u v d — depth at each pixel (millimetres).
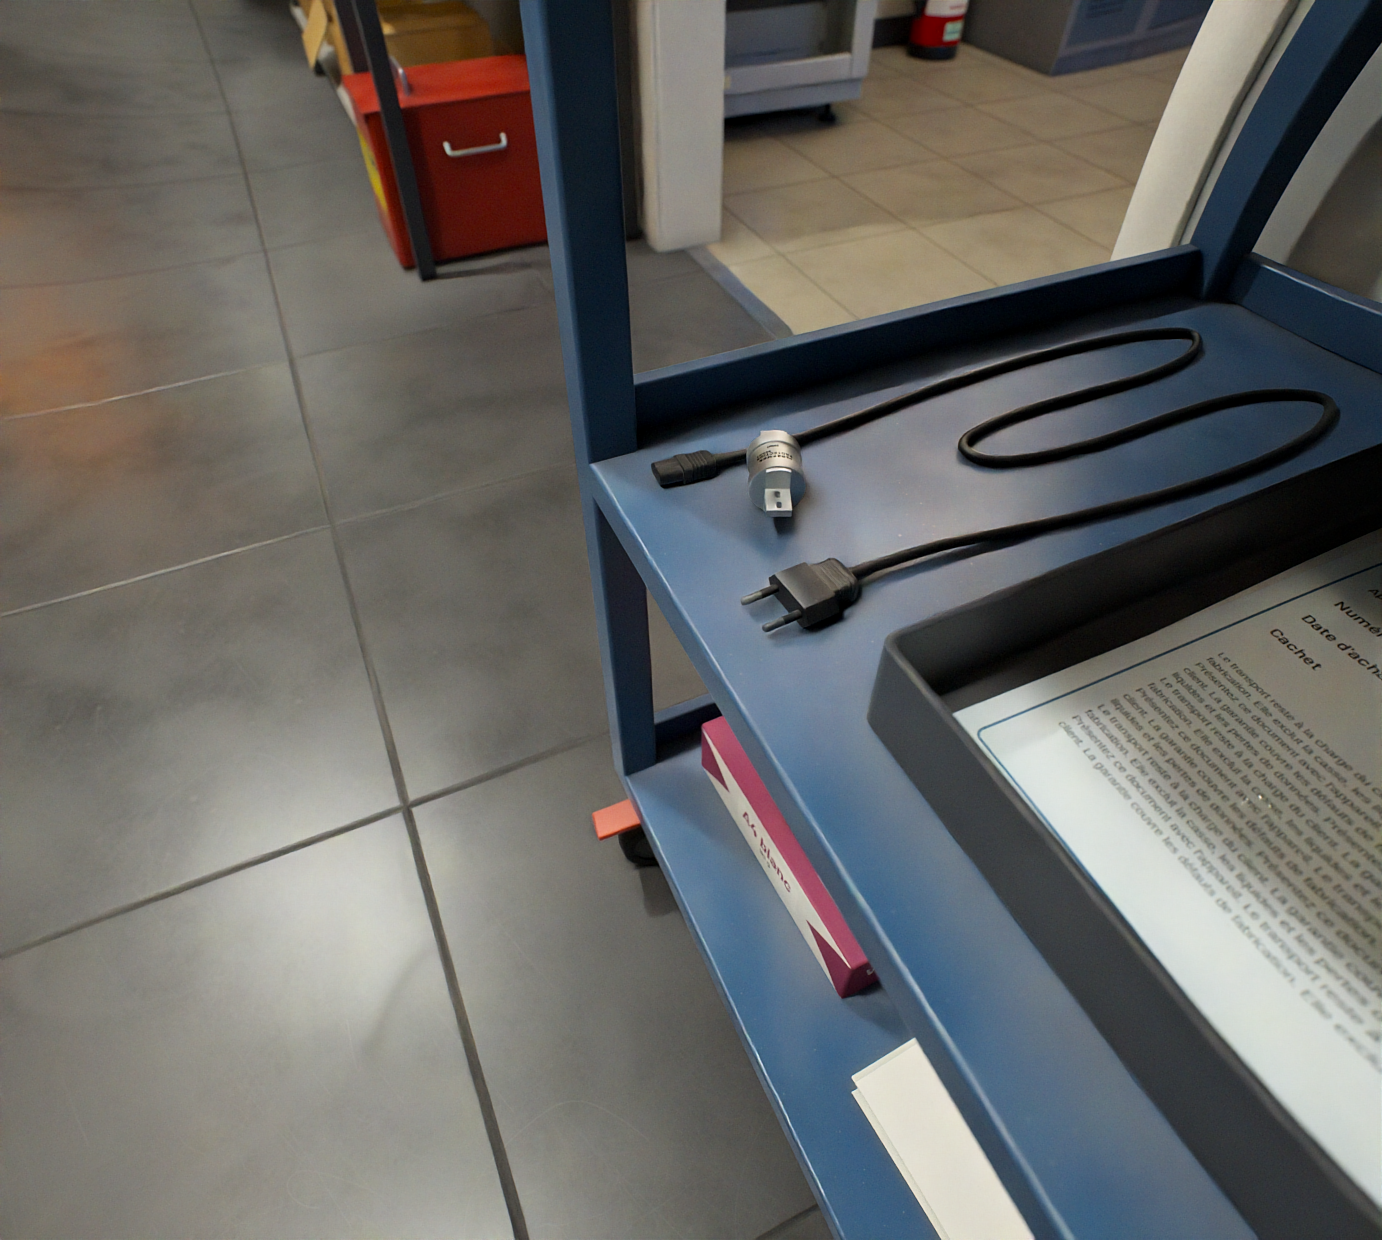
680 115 1480
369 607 1005
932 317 527
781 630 386
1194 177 629
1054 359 544
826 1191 505
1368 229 556
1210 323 578
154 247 1672
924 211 1780
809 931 594
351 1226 598
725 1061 671
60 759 861
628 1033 685
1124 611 387
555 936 739
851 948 549
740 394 504
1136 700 352
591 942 736
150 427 1255
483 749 870
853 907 305
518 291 1537
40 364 1373
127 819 814
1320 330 552
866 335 515
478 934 740
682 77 1438
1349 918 289
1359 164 554
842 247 1660
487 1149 629
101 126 2098
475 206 1562
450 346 1407
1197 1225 238
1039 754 334
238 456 1205
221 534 1093
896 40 2644
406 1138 633
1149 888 296
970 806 295
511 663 947
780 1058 556
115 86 2290
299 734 882
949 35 2501
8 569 1049
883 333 519
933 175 1918
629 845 742
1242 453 477
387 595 1018
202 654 956
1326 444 483
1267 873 300
